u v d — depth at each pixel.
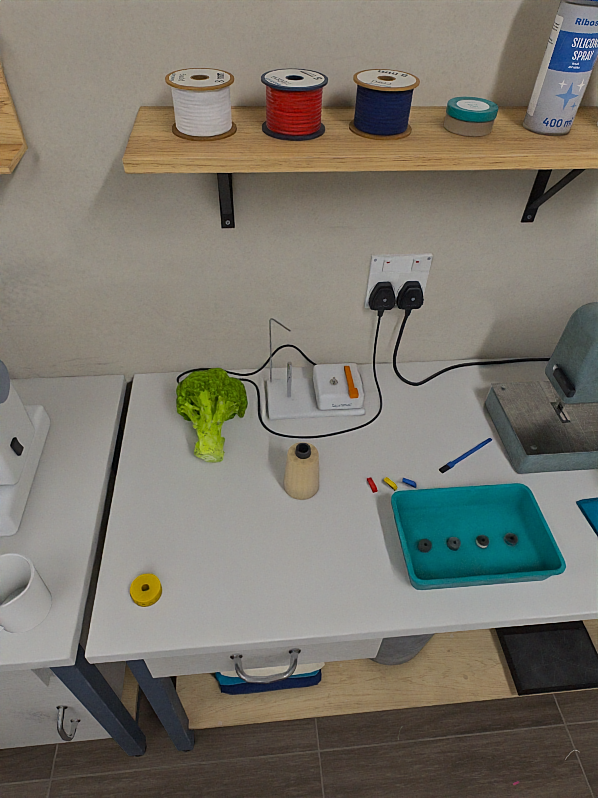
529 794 1.309
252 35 0.757
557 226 1.024
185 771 1.321
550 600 0.844
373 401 1.142
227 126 0.728
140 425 1.075
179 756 1.342
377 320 1.146
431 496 0.930
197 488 0.973
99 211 0.917
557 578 0.871
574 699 1.461
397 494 0.917
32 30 0.729
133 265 0.997
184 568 0.864
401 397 1.153
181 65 0.775
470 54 0.800
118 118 0.817
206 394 0.988
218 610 0.818
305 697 1.318
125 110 0.810
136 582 0.828
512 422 1.026
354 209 0.959
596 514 0.946
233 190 0.914
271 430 1.069
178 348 1.149
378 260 1.029
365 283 1.075
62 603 0.819
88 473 0.989
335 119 0.790
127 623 0.800
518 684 1.312
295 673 1.253
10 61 0.752
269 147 0.707
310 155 0.692
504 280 1.102
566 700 1.458
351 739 1.379
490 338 1.214
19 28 0.726
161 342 1.133
